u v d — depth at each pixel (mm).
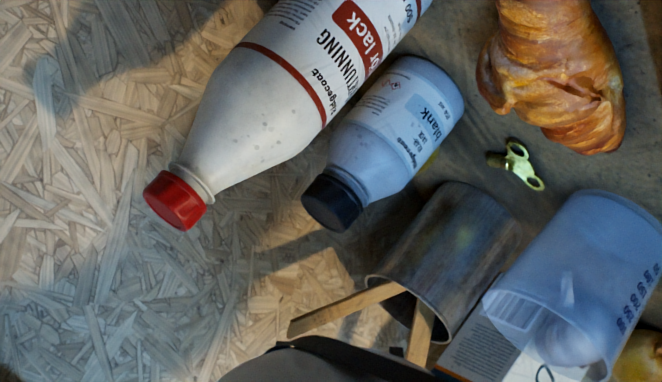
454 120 597
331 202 556
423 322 691
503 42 466
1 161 522
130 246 589
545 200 634
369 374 207
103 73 552
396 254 669
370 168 564
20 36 515
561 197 618
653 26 447
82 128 550
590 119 467
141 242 594
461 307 658
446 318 649
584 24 444
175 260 614
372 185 568
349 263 727
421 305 691
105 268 580
